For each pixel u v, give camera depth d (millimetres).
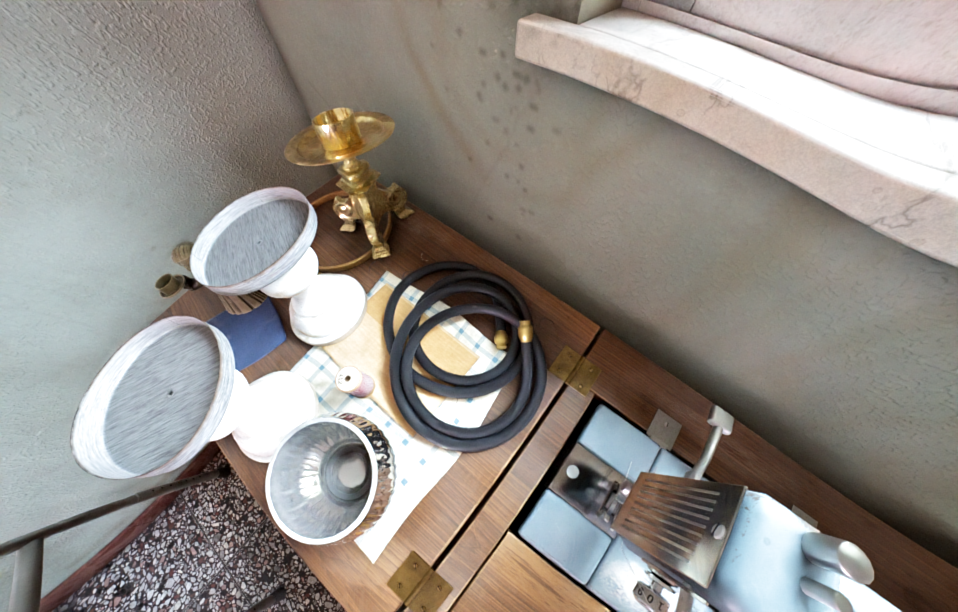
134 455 171
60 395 480
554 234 401
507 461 314
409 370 327
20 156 327
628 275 365
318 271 413
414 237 450
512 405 332
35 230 362
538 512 286
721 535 119
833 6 163
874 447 280
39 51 304
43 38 303
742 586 102
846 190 146
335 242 444
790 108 156
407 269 423
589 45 182
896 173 129
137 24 336
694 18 204
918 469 264
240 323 376
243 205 273
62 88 322
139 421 181
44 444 503
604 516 275
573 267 427
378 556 268
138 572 761
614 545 272
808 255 207
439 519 286
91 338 475
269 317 380
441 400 337
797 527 111
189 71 398
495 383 337
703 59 178
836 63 177
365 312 381
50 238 375
